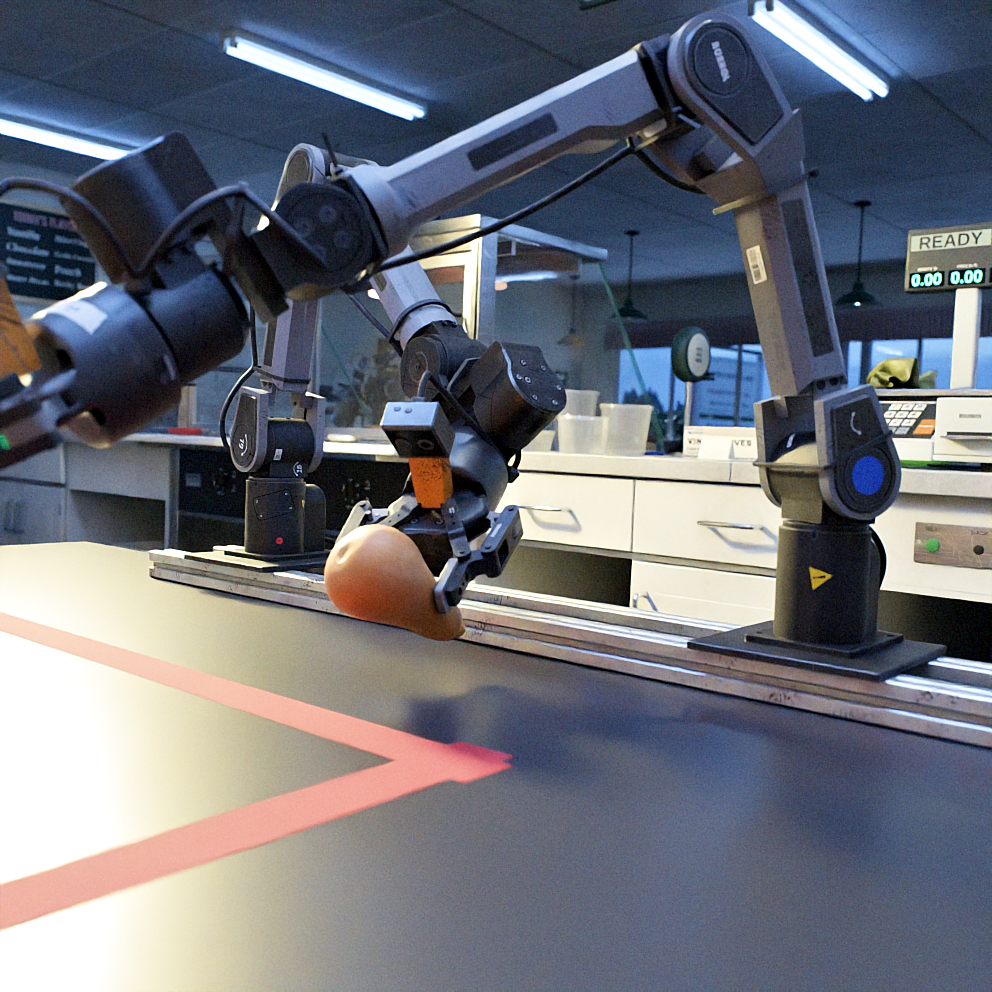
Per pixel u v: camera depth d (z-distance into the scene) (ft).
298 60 15.999
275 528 3.645
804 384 2.318
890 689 2.157
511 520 2.526
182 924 1.189
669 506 6.397
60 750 1.804
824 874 1.401
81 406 1.660
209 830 1.468
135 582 3.780
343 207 1.882
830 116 18.122
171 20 14.996
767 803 1.674
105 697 2.167
